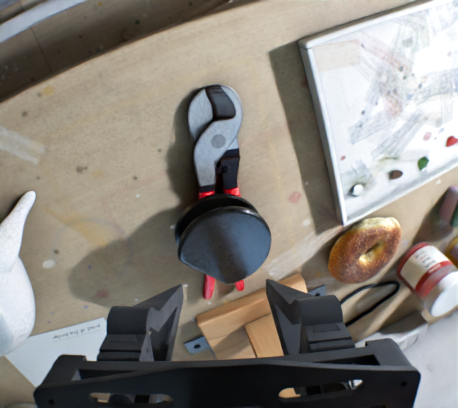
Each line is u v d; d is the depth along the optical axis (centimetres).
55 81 24.3
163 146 29.8
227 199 31.8
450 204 43.0
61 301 35.5
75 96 25.4
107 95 26.1
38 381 41.4
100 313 37.9
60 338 38.2
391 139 35.2
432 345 63.1
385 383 11.6
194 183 32.5
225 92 27.6
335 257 40.8
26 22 62.9
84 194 30.0
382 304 53.6
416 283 44.6
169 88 27.3
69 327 37.6
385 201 38.8
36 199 28.8
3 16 75.6
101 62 24.7
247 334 41.4
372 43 28.8
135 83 26.3
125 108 27.1
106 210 31.4
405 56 30.3
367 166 36.2
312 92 30.1
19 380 40.6
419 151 37.2
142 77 26.2
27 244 30.8
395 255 47.5
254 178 34.0
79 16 82.1
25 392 42.2
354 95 31.2
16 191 27.9
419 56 30.7
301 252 41.3
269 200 36.0
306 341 14.5
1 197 27.7
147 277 36.9
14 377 40.0
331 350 13.6
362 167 36.0
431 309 42.3
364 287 48.4
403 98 32.8
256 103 30.0
